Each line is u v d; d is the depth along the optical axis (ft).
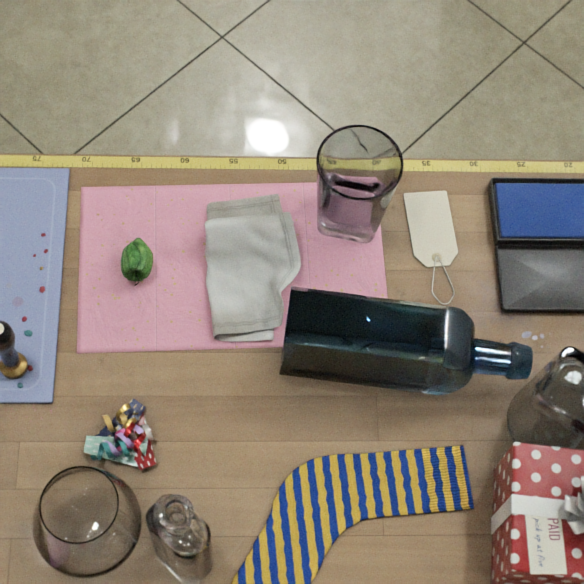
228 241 3.551
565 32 7.813
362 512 3.287
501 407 3.460
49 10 7.648
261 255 3.583
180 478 3.310
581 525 3.006
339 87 7.512
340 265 3.635
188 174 3.748
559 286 3.637
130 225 3.654
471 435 3.416
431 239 3.687
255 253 3.578
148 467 3.319
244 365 3.471
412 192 3.767
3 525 3.223
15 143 7.190
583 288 3.638
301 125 7.368
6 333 3.160
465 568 3.245
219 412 3.403
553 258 3.679
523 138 7.421
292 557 3.221
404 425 3.418
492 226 3.713
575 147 7.414
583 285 3.643
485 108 7.506
